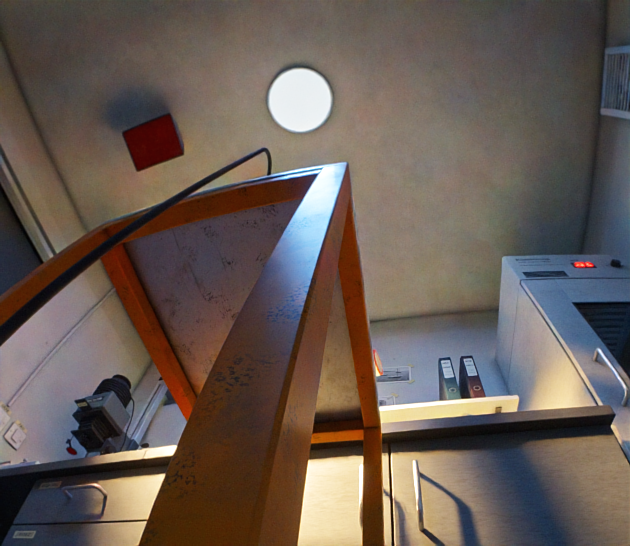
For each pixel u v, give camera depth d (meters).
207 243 0.427
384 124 1.409
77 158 1.413
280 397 0.098
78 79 1.132
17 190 1.232
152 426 1.903
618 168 1.275
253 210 0.399
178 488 0.082
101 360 1.898
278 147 1.486
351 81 1.268
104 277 1.894
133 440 1.614
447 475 0.693
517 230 1.753
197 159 1.502
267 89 1.284
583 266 1.297
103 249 0.130
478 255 1.877
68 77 1.114
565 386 1.022
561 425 0.723
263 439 0.089
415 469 0.664
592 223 1.619
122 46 1.063
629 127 1.109
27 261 1.409
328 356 0.561
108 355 1.956
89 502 0.795
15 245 1.327
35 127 1.243
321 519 0.674
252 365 0.110
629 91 0.963
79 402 1.353
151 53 1.109
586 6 0.923
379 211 1.726
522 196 1.617
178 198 0.185
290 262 0.163
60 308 1.585
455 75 1.228
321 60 1.199
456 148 1.474
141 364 2.265
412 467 0.718
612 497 0.604
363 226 1.787
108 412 1.415
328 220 0.204
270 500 0.082
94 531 0.735
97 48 1.046
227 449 0.088
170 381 0.562
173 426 1.869
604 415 0.698
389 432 0.754
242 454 0.086
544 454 0.688
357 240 0.430
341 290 0.481
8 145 1.126
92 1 0.887
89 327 1.797
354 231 0.399
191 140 1.431
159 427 1.886
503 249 1.839
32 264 1.441
